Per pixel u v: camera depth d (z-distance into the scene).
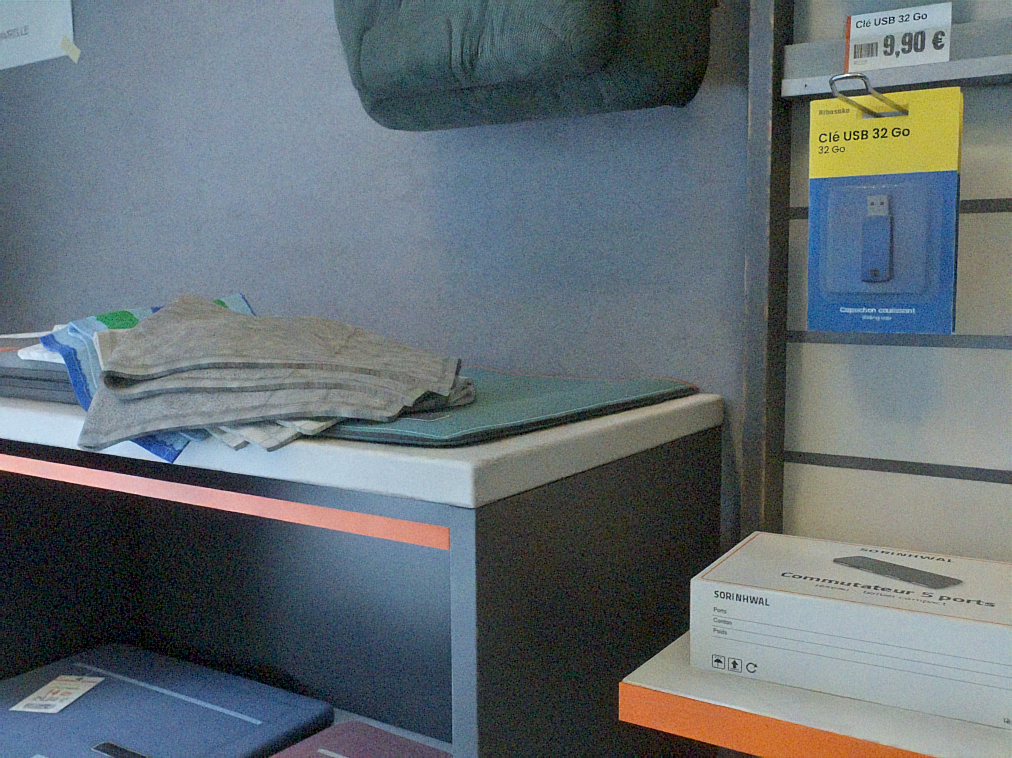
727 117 0.791
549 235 0.889
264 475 0.609
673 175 0.820
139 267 1.202
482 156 0.920
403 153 0.969
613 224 0.854
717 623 0.548
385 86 0.763
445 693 0.989
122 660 1.114
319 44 1.015
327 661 1.074
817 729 0.484
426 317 0.972
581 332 0.880
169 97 1.145
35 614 1.121
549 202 0.886
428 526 0.548
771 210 0.708
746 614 0.540
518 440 0.592
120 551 1.208
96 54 1.210
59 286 1.293
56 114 1.263
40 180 1.294
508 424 0.603
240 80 1.081
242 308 0.841
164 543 1.207
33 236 1.314
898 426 0.713
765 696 0.520
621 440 0.661
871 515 0.729
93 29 1.208
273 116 1.059
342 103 1.006
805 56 0.699
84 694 1.022
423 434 0.567
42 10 1.256
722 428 0.817
